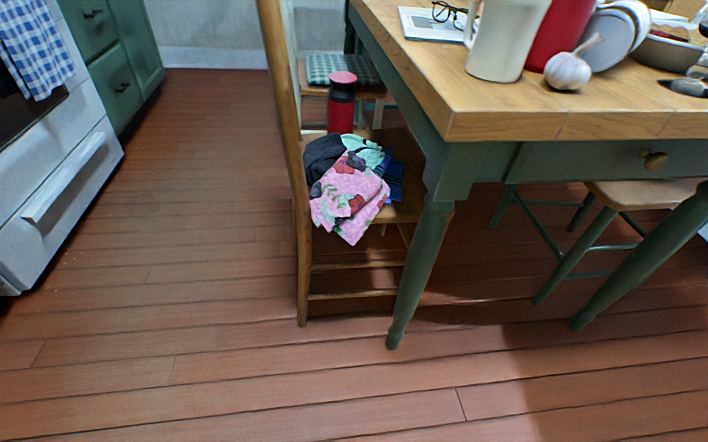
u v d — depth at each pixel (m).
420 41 0.577
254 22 2.386
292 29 1.338
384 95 1.210
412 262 0.679
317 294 0.899
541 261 1.243
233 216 1.324
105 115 1.377
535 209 1.476
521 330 1.022
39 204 0.981
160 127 1.815
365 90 1.207
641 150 0.514
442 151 0.501
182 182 1.466
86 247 1.161
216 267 1.130
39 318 0.957
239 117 1.957
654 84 0.479
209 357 0.903
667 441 0.818
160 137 1.736
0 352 0.880
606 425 0.837
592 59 0.476
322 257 1.192
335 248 1.229
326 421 0.806
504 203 1.262
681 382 0.931
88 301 1.006
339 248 1.230
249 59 2.536
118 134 1.527
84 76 1.243
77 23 1.241
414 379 0.893
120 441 0.751
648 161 0.502
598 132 0.418
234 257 1.168
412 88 0.502
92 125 1.280
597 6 0.799
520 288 1.143
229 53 2.490
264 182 1.502
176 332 0.950
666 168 0.549
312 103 2.164
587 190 1.612
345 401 0.842
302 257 0.764
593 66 0.479
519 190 1.577
